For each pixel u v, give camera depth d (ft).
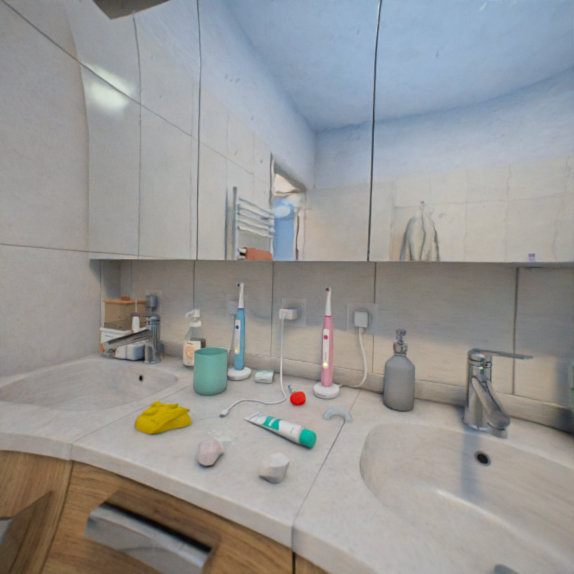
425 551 1.120
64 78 3.261
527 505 1.806
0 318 2.817
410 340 2.461
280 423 1.811
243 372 2.735
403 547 1.118
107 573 1.576
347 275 2.658
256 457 1.583
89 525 1.477
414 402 2.334
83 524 1.663
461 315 2.312
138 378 3.071
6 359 2.872
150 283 3.622
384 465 1.976
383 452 1.993
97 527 1.458
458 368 2.324
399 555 1.092
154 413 1.854
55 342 3.168
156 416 1.806
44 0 3.269
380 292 2.549
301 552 1.152
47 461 1.797
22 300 2.921
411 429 2.019
